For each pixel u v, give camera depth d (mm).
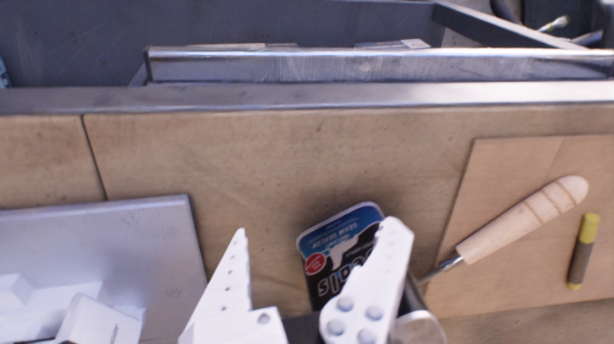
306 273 270
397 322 207
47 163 234
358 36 934
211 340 116
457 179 298
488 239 312
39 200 247
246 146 251
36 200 246
